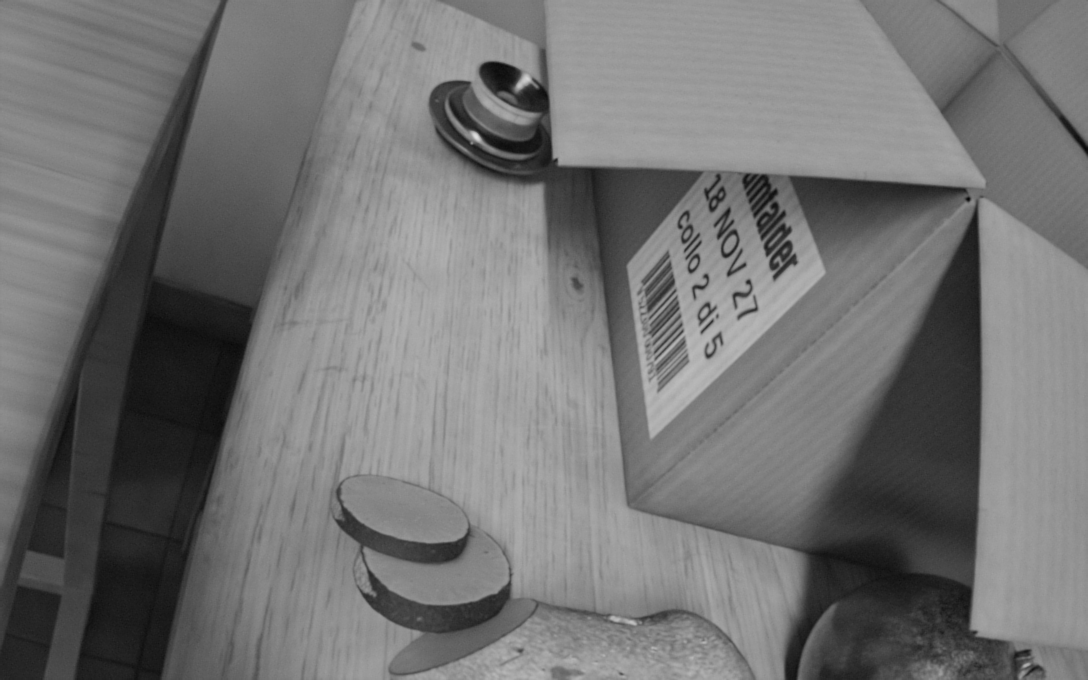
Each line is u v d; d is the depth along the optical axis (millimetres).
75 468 701
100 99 314
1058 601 215
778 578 388
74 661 849
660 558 360
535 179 500
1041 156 514
